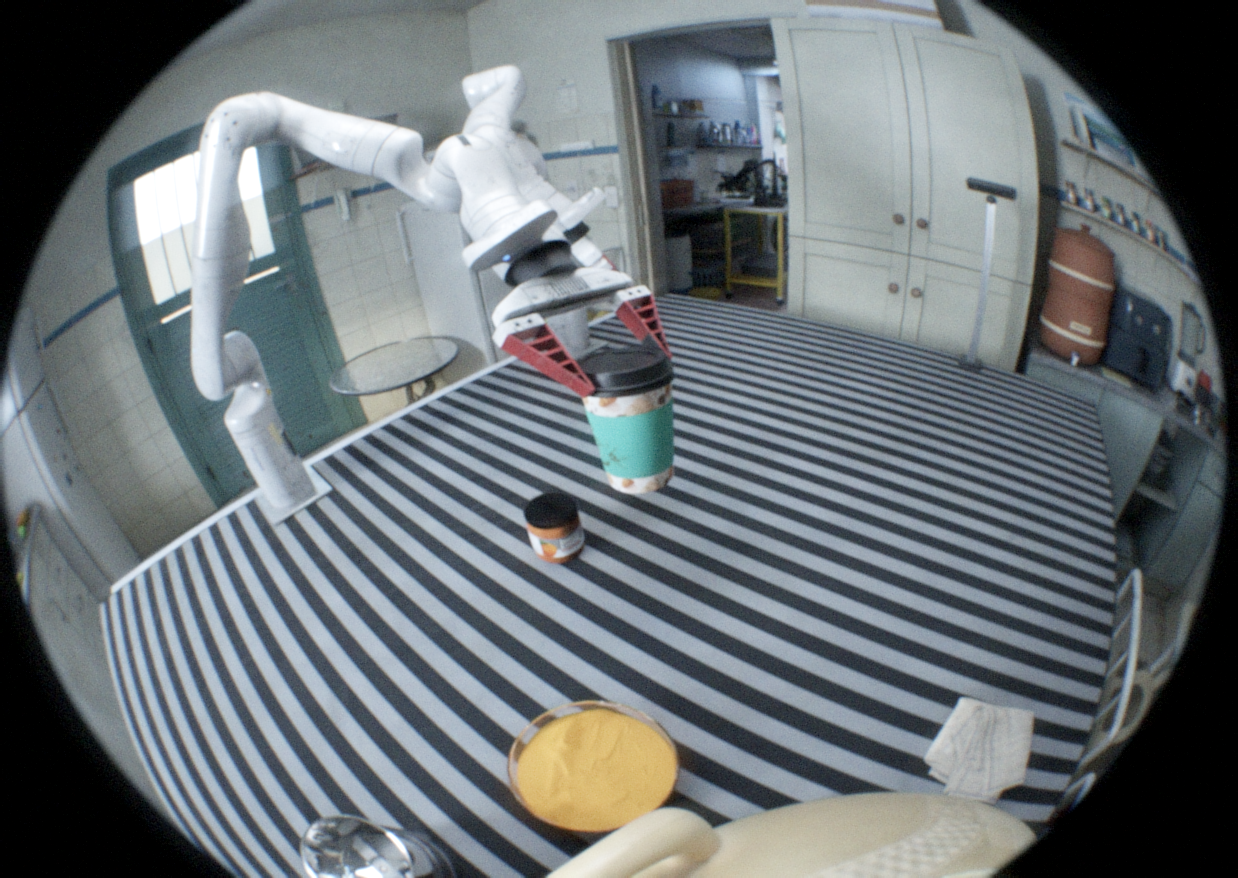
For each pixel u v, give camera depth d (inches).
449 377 120.47
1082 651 14.55
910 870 3.55
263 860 9.06
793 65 43.36
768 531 25.64
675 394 39.12
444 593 23.72
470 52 88.05
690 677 18.80
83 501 50.12
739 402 37.29
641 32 65.10
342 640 21.07
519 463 32.96
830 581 22.21
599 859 4.87
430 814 13.52
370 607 22.97
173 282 64.77
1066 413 31.88
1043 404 33.43
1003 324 46.42
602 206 95.57
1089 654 14.18
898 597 20.65
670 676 18.94
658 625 21.30
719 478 29.85
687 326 51.56
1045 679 14.29
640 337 19.17
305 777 14.15
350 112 76.69
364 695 18.37
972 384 37.16
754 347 45.80
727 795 13.96
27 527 28.69
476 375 45.90
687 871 5.70
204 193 15.75
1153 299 33.39
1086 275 35.31
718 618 21.28
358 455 35.60
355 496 31.20
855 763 14.08
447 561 25.67
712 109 163.69
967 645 17.41
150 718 14.28
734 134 172.19
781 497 27.82
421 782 14.80
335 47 63.63
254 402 26.54
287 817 11.98
